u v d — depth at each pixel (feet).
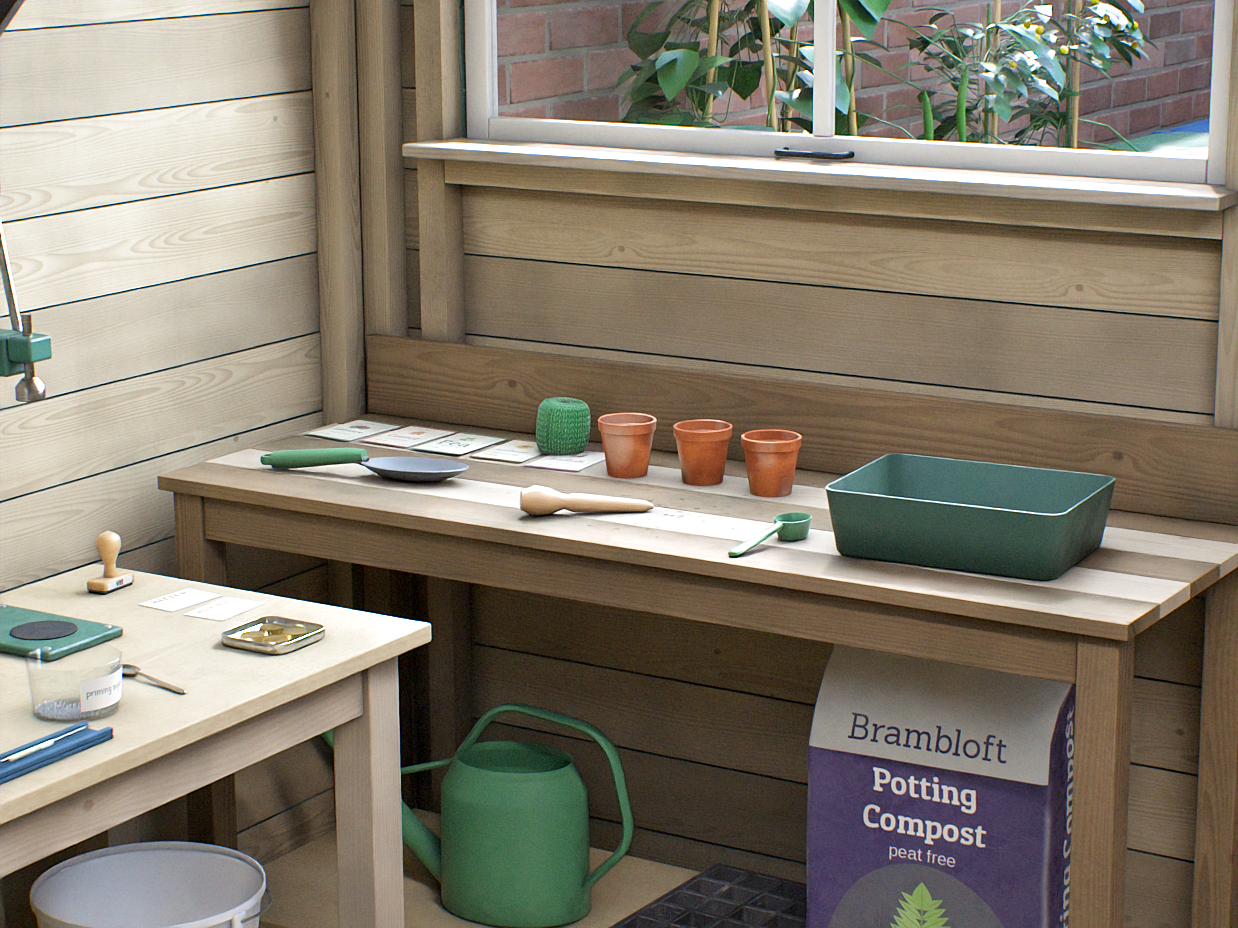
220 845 12.259
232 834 12.325
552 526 10.975
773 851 12.710
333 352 13.140
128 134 11.831
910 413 11.610
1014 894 10.800
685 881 12.580
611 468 11.822
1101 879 9.856
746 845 12.786
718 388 12.104
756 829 12.737
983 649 9.948
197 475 11.907
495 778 11.948
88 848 11.650
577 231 12.619
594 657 13.047
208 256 12.384
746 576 10.365
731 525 10.976
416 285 13.184
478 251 12.945
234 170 12.474
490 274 12.934
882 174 11.305
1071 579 10.142
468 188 12.905
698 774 12.854
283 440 12.604
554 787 11.948
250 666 10.211
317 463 11.895
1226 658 10.903
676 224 12.322
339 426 12.862
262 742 10.126
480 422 12.852
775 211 12.033
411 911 12.245
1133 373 11.273
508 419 12.761
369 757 10.695
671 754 12.916
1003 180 11.076
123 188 11.843
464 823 12.026
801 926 11.636
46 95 11.372
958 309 11.646
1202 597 11.318
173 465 12.340
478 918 12.075
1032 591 9.981
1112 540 10.708
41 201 11.417
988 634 9.925
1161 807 11.594
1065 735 10.773
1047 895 10.750
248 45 12.459
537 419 12.247
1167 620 11.409
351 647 10.446
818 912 11.264
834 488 10.514
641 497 11.458
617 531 10.889
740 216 12.134
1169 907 11.667
